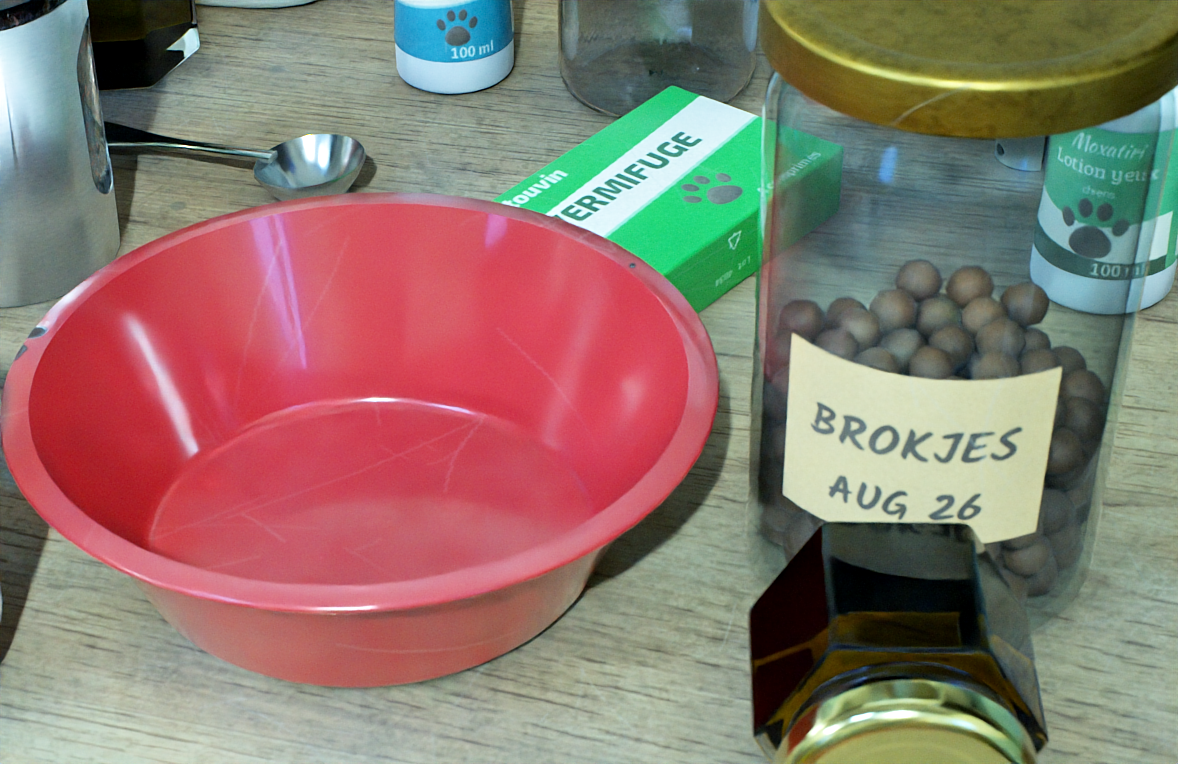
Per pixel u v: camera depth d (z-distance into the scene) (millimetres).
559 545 530
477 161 754
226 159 764
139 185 755
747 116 722
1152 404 641
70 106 678
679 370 583
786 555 587
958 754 488
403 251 644
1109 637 574
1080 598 585
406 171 752
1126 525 604
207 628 563
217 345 642
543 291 631
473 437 643
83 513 548
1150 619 578
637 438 598
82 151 689
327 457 640
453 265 642
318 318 649
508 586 523
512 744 557
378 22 827
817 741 490
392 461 637
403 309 648
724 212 683
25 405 581
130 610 601
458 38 772
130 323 625
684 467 549
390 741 560
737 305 687
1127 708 555
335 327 650
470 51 775
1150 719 552
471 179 746
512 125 770
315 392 654
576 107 776
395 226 642
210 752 561
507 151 758
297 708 571
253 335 646
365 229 643
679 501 621
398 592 521
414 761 555
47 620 600
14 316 703
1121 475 619
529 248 631
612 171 704
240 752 560
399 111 781
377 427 649
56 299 709
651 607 591
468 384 649
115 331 621
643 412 599
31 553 620
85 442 604
